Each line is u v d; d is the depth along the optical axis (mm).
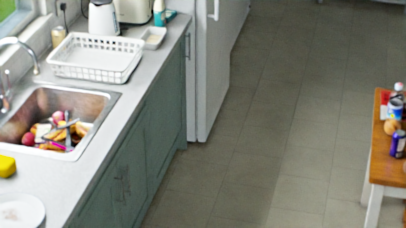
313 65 5074
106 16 3327
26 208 2350
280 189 3859
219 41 4163
